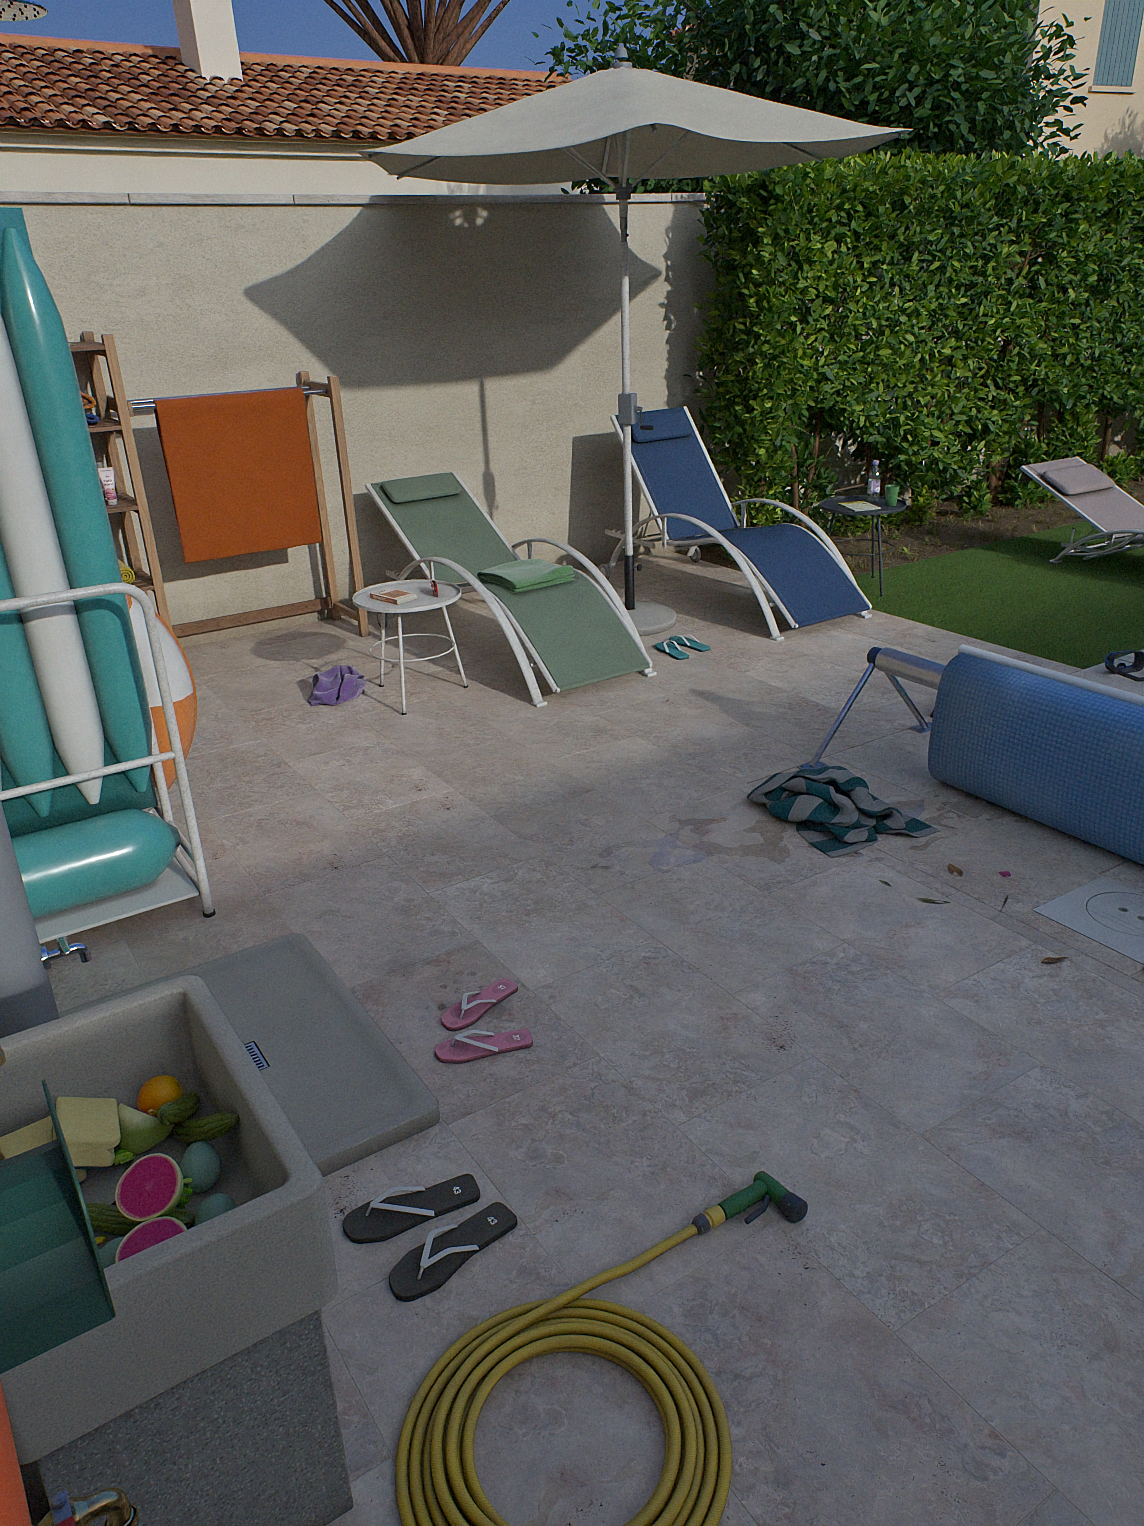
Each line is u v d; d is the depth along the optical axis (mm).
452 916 3247
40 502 2885
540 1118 2467
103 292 5019
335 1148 2345
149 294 5120
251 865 3573
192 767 4305
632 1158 2348
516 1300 2042
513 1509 1709
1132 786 3256
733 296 6342
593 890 3351
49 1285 857
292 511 5418
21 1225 874
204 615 5720
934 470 7314
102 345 4694
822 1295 2030
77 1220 885
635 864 3486
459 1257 2116
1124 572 6334
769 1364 1910
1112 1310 1988
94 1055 1819
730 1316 1996
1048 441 8341
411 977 2974
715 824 3714
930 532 7444
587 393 6522
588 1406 1852
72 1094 1817
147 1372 1395
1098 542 7022
